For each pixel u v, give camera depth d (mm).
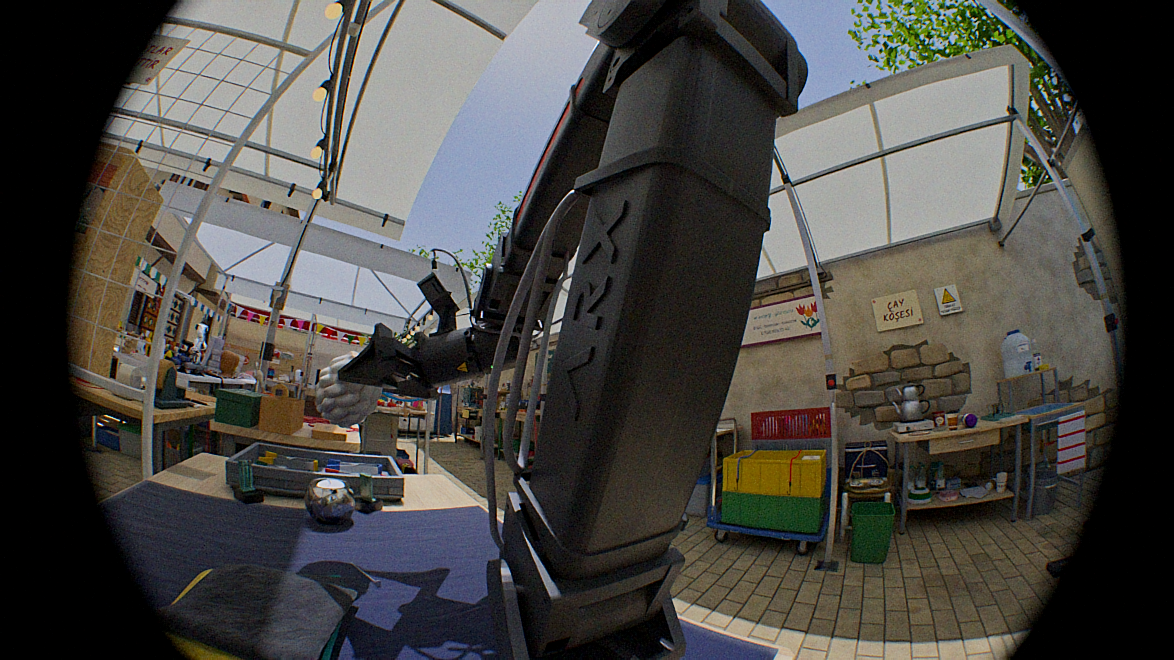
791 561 1152
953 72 537
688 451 91
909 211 1445
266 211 1402
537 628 77
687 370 83
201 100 500
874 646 395
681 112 69
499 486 2834
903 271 1697
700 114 70
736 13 68
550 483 96
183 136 554
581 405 85
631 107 88
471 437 5291
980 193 999
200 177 766
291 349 4184
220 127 703
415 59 1003
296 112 932
